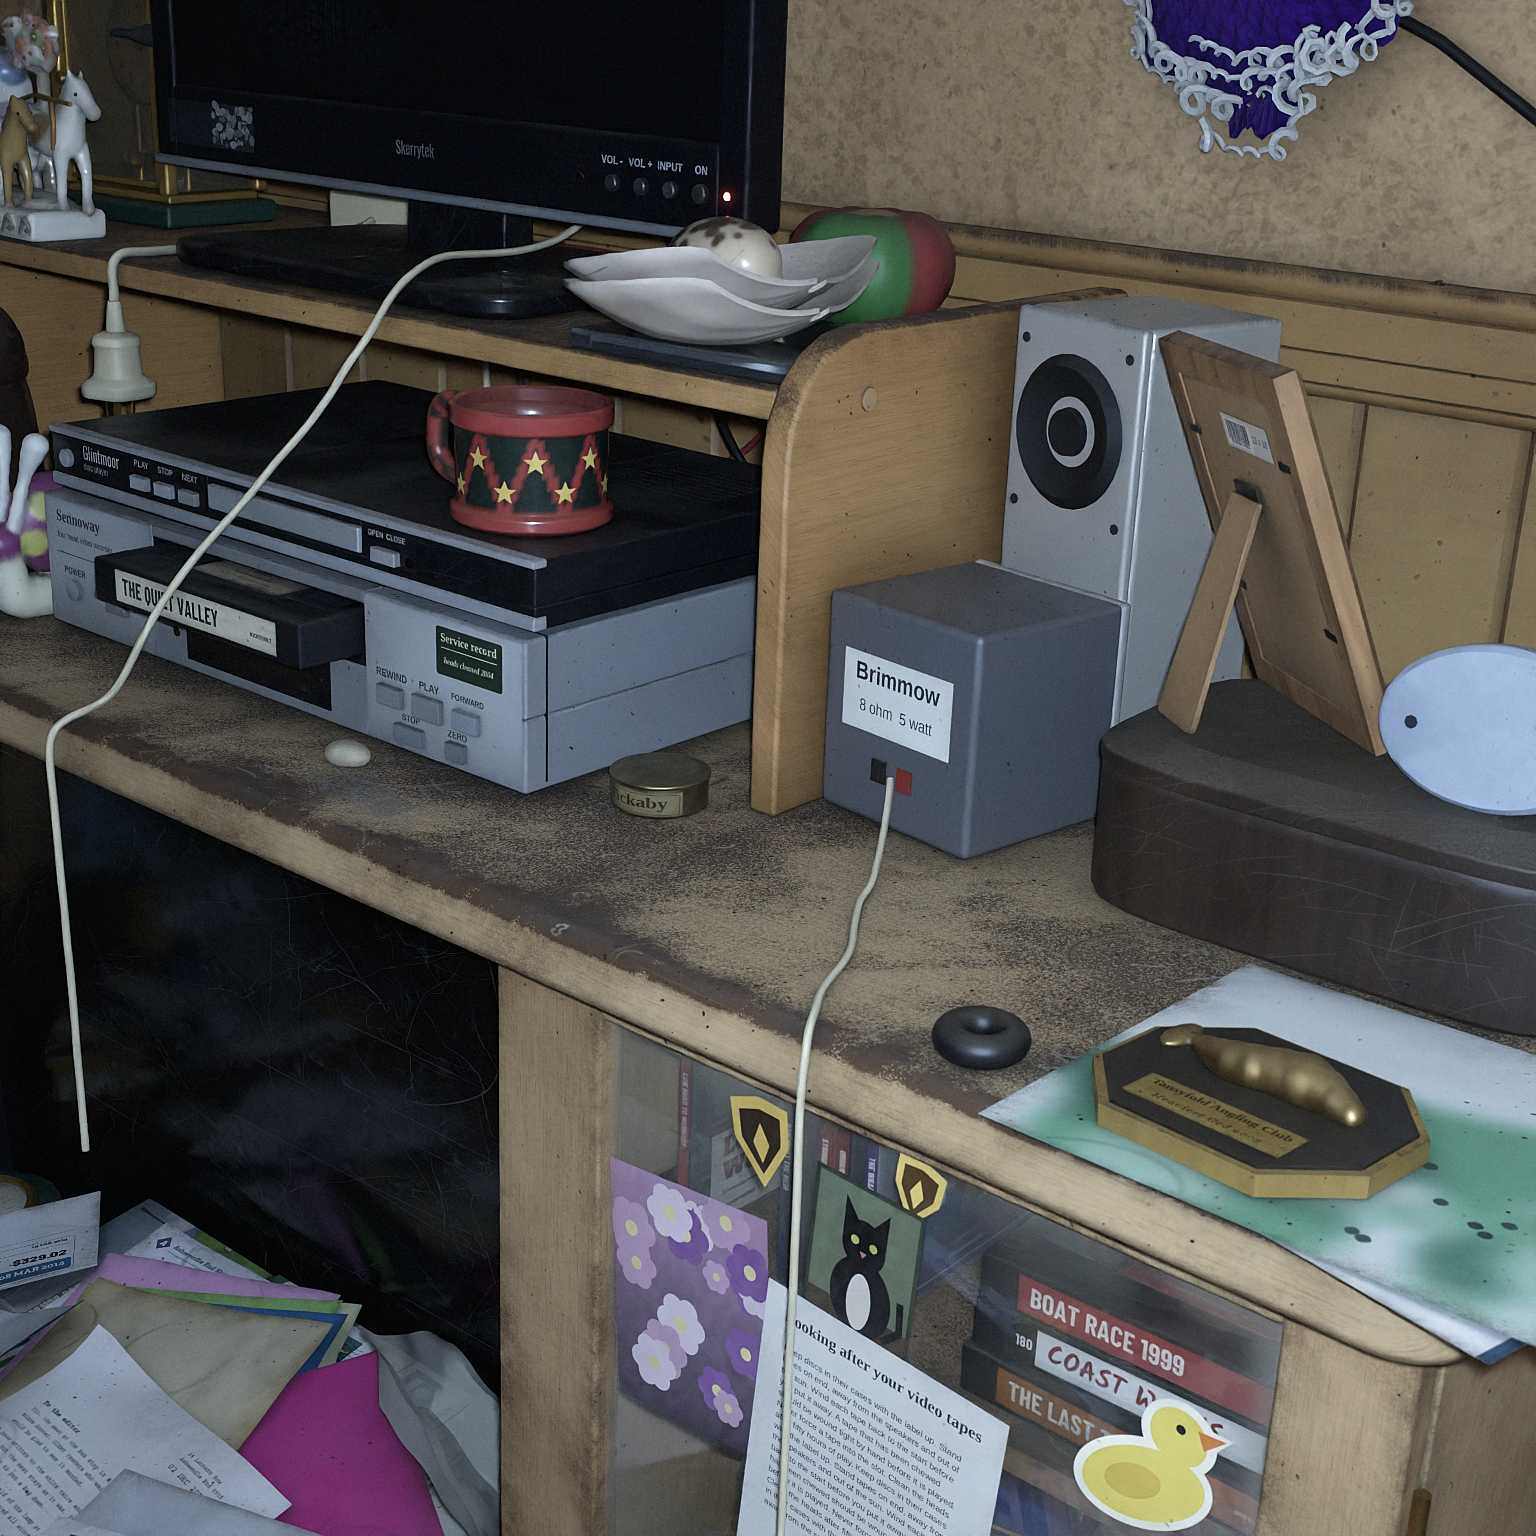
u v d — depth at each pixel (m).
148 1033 1.553
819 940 0.984
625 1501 1.244
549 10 1.229
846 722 1.112
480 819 1.106
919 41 1.401
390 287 1.253
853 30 1.432
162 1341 1.398
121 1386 1.358
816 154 1.476
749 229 1.088
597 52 1.213
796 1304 0.938
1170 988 0.950
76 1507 1.267
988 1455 0.942
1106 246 1.328
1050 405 1.147
